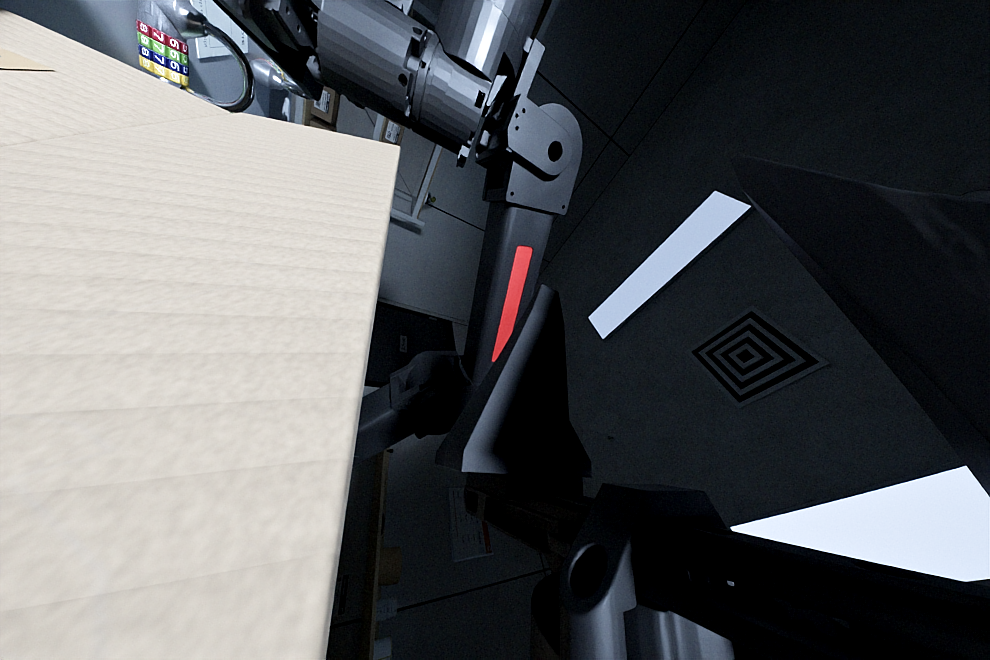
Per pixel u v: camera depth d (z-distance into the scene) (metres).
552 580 0.065
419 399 0.255
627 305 1.988
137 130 0.074
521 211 0.215
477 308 0.272
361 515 1.526
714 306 1.527
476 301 0.275
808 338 1.179
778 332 1.267
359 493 1.595
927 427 0.883
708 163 1.728
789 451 1.153
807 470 1.096
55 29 0.136
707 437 1.420
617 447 1.842
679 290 1.717
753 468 1.240
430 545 1.591
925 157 1.000
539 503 0.082
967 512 0.776
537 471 0.093
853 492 0.968
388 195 0.078
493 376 0.097
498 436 0.088
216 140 0.083
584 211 2.624
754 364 1.318
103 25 0.158
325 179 0.077
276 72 0.320
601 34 1.725
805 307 1.208
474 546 1.695
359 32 0.148
